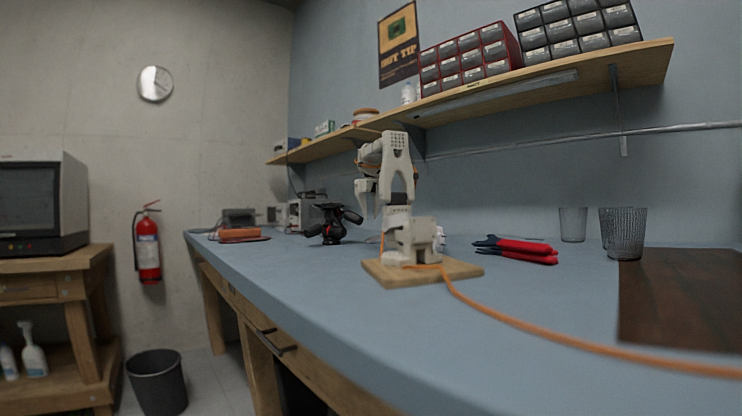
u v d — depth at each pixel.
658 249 0.446
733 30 0.313
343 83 1.581
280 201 2.124
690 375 0.096
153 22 1.376
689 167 0.471
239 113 1.885
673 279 0.258
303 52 1.979
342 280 0.431
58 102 1.011
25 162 0.619
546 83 0.597
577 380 0.133
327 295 0.354
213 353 1.545
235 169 1.877
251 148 1.959
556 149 0.764
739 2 0.279
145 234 1.325
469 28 0.956
